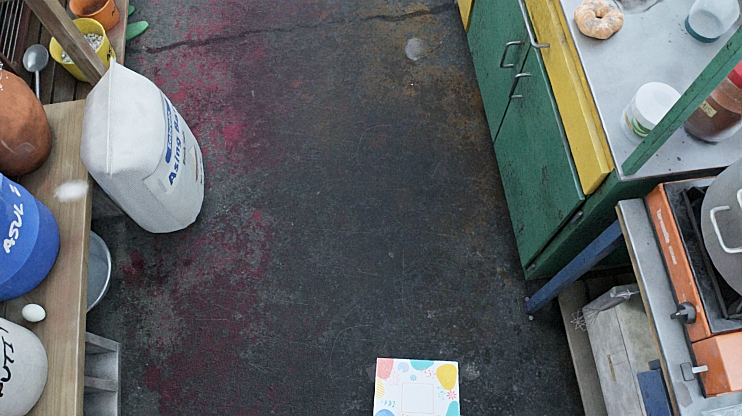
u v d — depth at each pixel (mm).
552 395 1585
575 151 1047
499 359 1624
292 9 2104
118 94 1424
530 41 1207
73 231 1451
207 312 1673
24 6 1850
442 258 1739
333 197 1814
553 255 1316
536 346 1638
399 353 1630
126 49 2038
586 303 1443
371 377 1605
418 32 2064
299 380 1601
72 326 1356
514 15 1288
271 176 1842
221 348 1633
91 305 1575
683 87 962
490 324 1662
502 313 1675
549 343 1641
